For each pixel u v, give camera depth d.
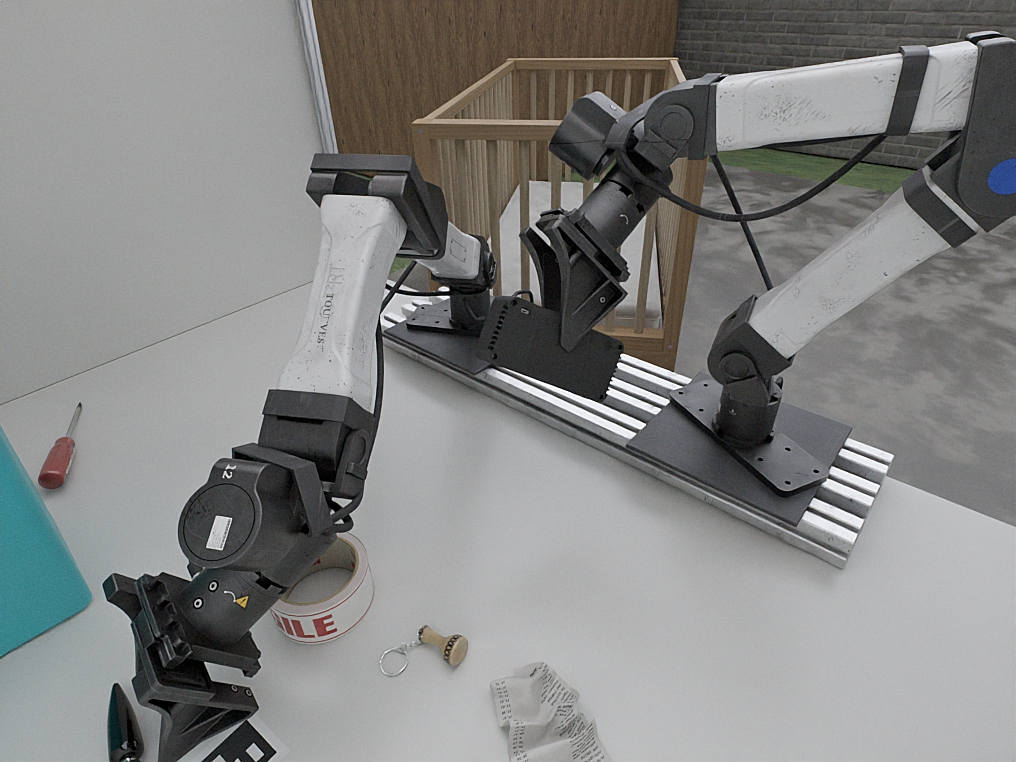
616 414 0.752
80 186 0.851
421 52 3.583
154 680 0.375
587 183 1.586
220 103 0.955
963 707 0.485
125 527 0.666
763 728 0.475
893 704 0.488
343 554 0.598
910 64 0.441
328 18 4.012
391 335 0.926
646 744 0.467
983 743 0.462
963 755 0.456
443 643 0.520
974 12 3.777
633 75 4.621
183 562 0.624
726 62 4.878
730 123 0.510
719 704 0.491
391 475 0.727
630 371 0.833
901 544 0.623
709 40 4.892
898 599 0.569
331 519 0.435
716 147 0.525
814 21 4.359
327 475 0.462
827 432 0.705
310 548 0.443
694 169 1.505
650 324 1.848
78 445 0.787
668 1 4.615
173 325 1.020
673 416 0.737
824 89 0.477
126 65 0.843
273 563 0.407
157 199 0.933
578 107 0.574
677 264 1.651
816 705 0.489
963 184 0.452
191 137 0.940
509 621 0.558
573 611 0.566
